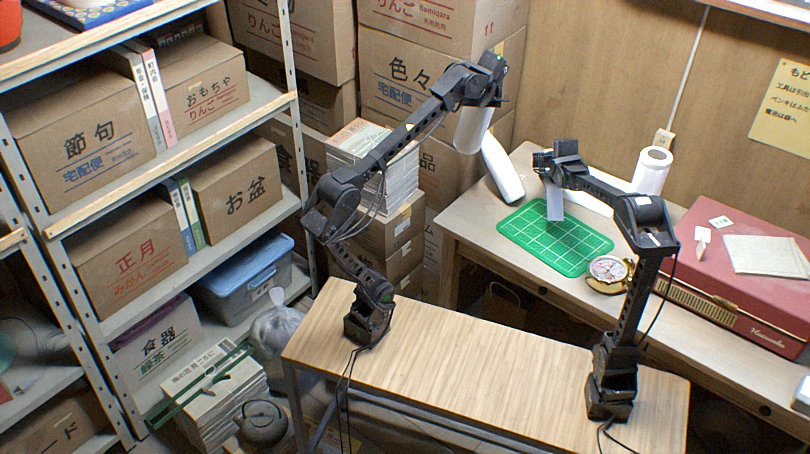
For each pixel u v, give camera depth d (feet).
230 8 7.865
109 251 6.493
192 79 6.492
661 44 6.235
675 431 5.415
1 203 5.222
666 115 6.580
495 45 6.592
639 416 5.515
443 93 4.981
